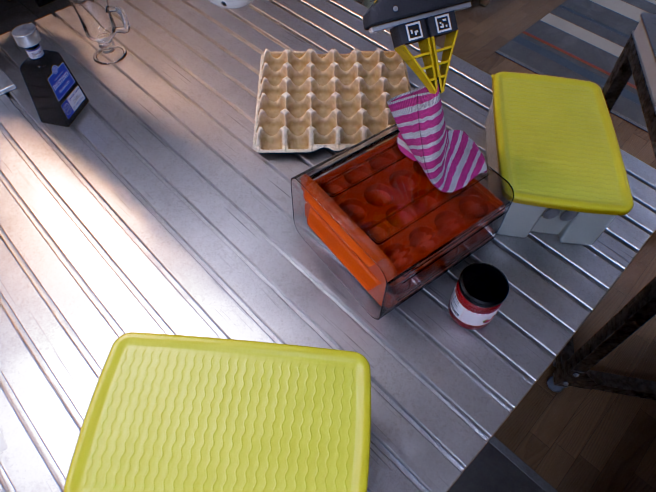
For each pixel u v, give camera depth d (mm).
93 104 962
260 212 811
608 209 691
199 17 1143
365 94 973
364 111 897
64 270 742
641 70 1206
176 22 1131
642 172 875
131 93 982
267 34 1108
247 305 715
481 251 771
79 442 500
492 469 1346
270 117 940
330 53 1009
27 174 854
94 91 985
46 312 701
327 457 500
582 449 1377
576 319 705
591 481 1328
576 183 720
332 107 937
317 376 548
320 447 505
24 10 2659
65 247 766
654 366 1521
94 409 521
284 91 960
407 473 596
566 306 717
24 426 610
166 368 551
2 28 2557
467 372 671
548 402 1455
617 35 2575
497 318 705
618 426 1414
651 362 1528
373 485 577
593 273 750
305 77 994
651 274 1717
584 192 710
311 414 524
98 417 518
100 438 506
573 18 2660
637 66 1231
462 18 2643
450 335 689
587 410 1441
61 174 854
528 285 737
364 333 689
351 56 1015
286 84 948
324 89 969
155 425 515
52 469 589
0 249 762
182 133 916
